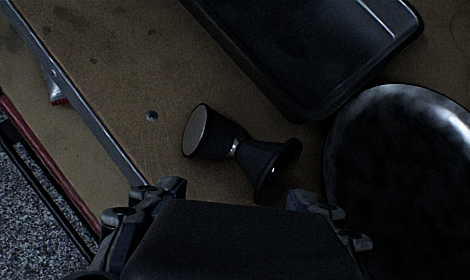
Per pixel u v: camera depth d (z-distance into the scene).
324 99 0.466
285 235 0.070
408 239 0.432
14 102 0.950
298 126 0.451
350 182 0.439
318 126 0.458
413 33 0.493
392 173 0.458
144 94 0.417
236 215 0.078
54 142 0.941
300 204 0.187
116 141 0.395
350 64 0.498
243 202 0.403
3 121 1.152
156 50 0.440
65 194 1.219
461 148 0.494
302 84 0.468
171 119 0.415
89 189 0.923
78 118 0.976
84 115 0.419
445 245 0.441
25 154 1.231
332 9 0.524
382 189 0.447
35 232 1.161
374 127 0.474
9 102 1.141
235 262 0.057
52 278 1.131
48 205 1.089
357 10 0.535
